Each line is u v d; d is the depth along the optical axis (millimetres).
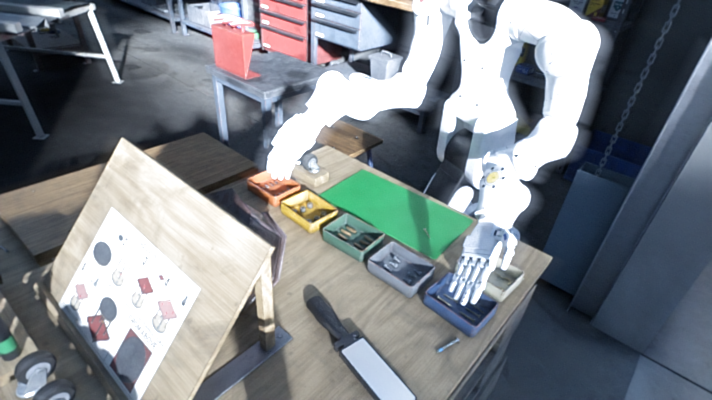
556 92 1050
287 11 3874
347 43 3443
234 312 623
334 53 4172
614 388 1612
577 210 1772
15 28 2464
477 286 826
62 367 727
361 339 792
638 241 1596
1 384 683
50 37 3998
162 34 5002
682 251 1509
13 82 2627
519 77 2888
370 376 732
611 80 2848
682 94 1341
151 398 656
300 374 746
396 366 774
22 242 1312
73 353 749
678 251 1518
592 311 1881
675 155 1454
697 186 1406
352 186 1254
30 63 3892
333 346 798
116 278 759
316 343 801
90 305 774
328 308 840
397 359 786
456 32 3422
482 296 897
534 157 950
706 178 1382
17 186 2362
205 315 646
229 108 3439
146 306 708
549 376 1631
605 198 1681
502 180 880
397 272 970
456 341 820
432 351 806
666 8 2529
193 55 4465
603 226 1729
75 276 814
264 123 1757
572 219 1802
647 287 1636
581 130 3091
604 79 2865
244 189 1203
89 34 4762
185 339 653
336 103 991
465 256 884
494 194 879
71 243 846
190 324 656
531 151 945
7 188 2341
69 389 619
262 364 757
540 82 2826
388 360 783
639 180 1555
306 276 942
